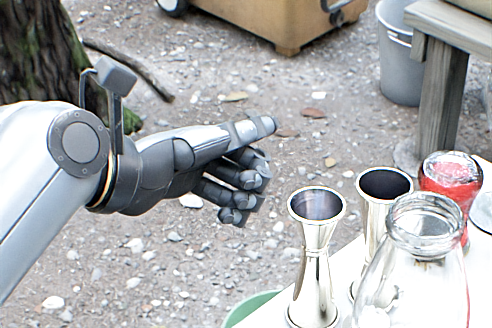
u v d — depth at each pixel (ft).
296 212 2.343
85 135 1.850
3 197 1.757
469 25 6.536
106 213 2.230
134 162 2.185
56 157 1.811
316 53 8.766
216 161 2.510
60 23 6.957
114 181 2.155
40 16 6.762
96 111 7.501
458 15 6.636
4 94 6.832
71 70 7.213
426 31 6.651
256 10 8.430
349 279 2.716
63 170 1.825
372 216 2.389
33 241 1.808
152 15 9.167
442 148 7.404
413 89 7.964
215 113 7.967
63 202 1.844
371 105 8.152
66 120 1.821
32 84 6.994
